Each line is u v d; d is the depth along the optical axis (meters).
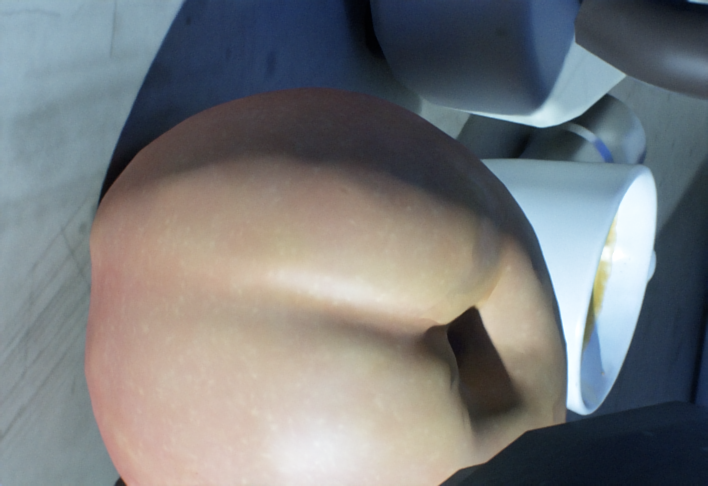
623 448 0.063
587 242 0.396
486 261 0.250
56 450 0.282
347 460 0.236
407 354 0.238
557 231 0.401
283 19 0.326
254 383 0.235
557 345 0.265
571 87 0.369
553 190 0.409
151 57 0.282
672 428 0.065
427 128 0.258
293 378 0.234
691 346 0.850
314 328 0.236
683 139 0.712
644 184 0.431
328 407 0.234
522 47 0.335
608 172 0.412
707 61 0.283
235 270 0.239
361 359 0.234
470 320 0.259
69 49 0.258
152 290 0.246
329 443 0.235
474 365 0.259
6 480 0.270
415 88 0.364
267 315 0.237
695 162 0.749
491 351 0.260
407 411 0.236
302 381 0.234
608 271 0.451
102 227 0.262
